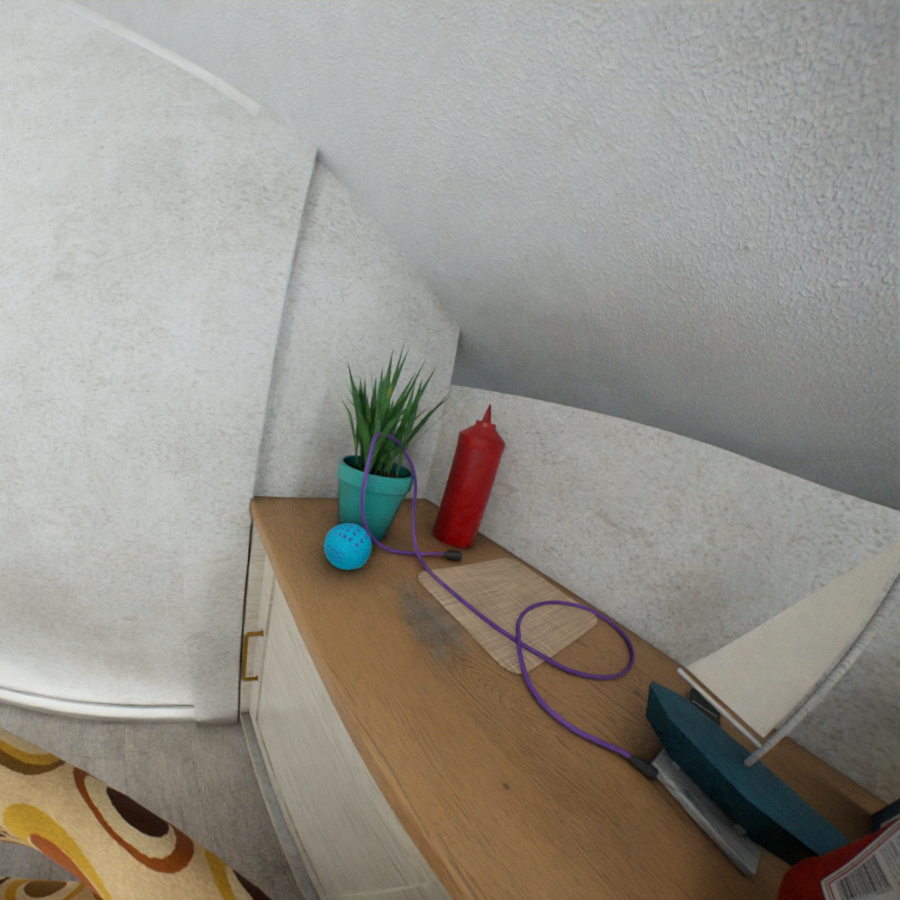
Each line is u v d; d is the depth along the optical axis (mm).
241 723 722
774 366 111
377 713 187
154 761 517
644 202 155
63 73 178
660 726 99
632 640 246
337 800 254
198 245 422
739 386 177
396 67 194
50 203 297
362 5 116
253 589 593
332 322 541
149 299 420
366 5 115
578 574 371
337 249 504
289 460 585
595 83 86
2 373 349
